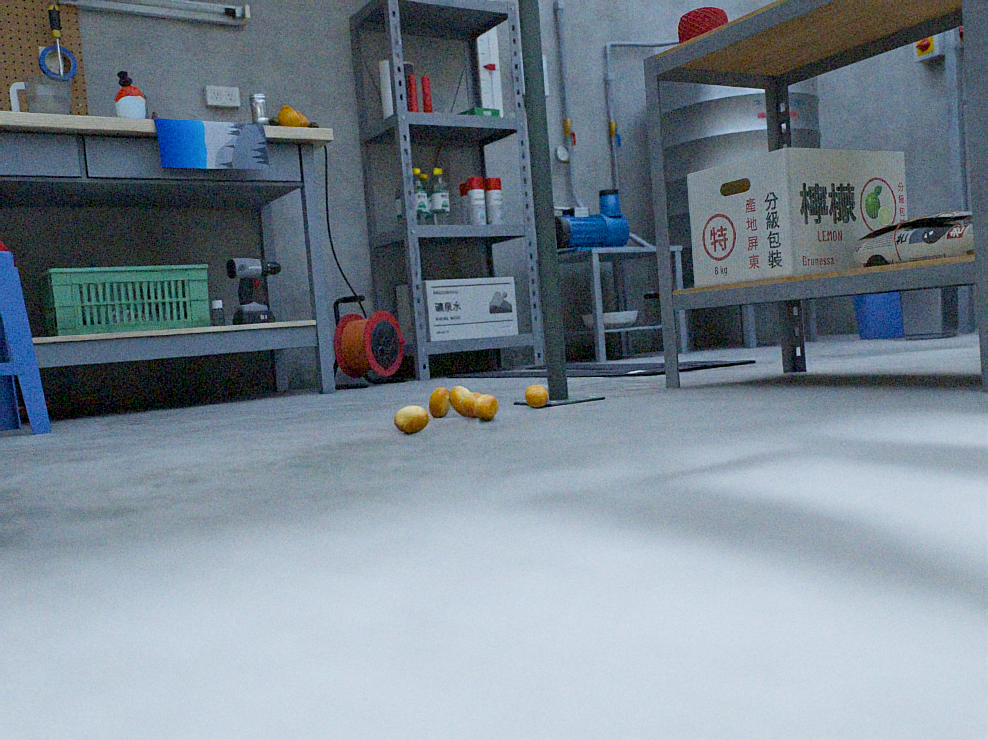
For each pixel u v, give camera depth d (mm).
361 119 3755
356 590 612
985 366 1507
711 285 2042
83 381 3255
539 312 3799
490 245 4069
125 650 528
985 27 1463
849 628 468
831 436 1150
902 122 4486
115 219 3312
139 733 410
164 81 3403
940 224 1763
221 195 3151
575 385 2508
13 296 2313
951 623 465
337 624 542
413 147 3915
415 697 423
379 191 3833
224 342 2951
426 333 3618
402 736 383
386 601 580
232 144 2871
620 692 410
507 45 4158
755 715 376
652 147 2117
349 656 485
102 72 3297
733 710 383
